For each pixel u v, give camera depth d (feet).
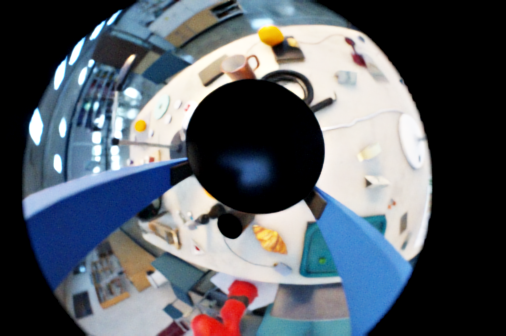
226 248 1.393
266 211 0.170
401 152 0.318
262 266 1.184
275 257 1.104
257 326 3.035
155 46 4.160
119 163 10.639
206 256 1.585
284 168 0.165
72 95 5.443
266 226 1.131
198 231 1.587
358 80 0.436
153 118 1.938
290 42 0.578
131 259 6.726
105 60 2.619
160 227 1.927
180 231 1.793
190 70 1.396
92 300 2.293
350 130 0.645
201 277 2.084
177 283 1.856
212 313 3.332
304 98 0.794
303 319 0.680
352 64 0.390
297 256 0.988
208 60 1.219
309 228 0.872
